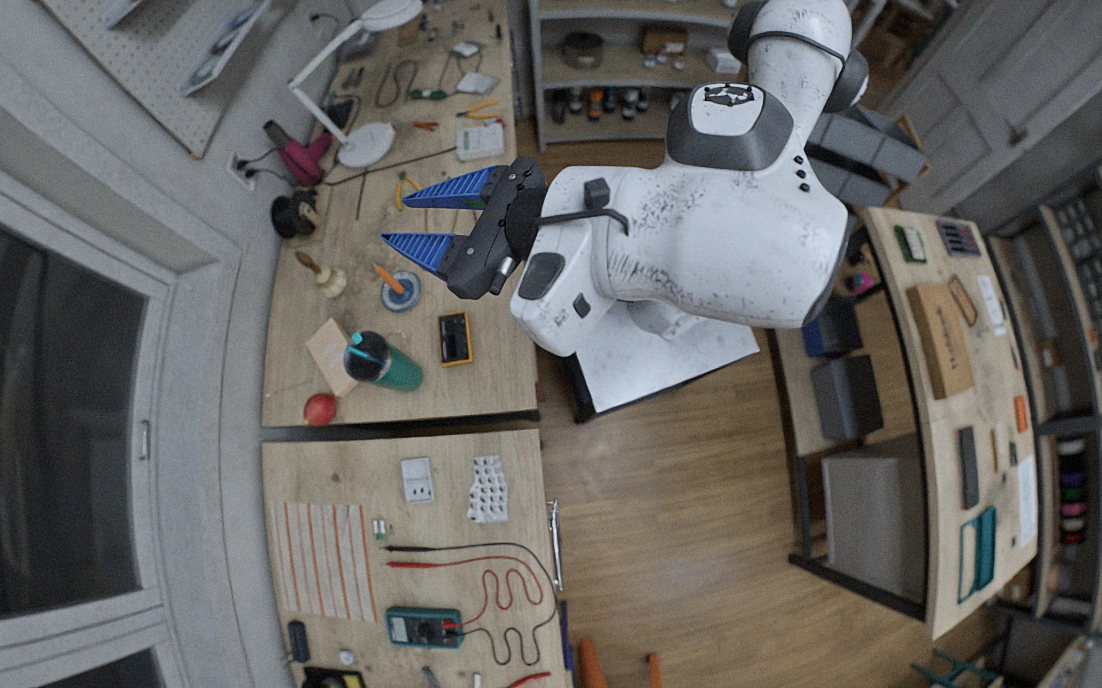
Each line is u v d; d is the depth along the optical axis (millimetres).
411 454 723
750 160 169
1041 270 1035
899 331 782
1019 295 1124
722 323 866
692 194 175
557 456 1490
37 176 199
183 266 599
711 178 177
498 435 732
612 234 196
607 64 1426
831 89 260
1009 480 591
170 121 412
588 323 246
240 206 687
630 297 227
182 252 553
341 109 964
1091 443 694
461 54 1029
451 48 1037
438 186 330
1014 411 641
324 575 655
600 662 1268
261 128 724
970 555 553
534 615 642
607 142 1876
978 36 763
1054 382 993
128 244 458
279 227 759
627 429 1512
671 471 1466
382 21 579
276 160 810
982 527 554
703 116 183
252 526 642
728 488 1441
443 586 657
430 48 1049
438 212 859
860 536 966
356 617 633
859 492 997
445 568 666
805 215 151
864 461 972
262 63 665
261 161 746
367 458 721
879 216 793
